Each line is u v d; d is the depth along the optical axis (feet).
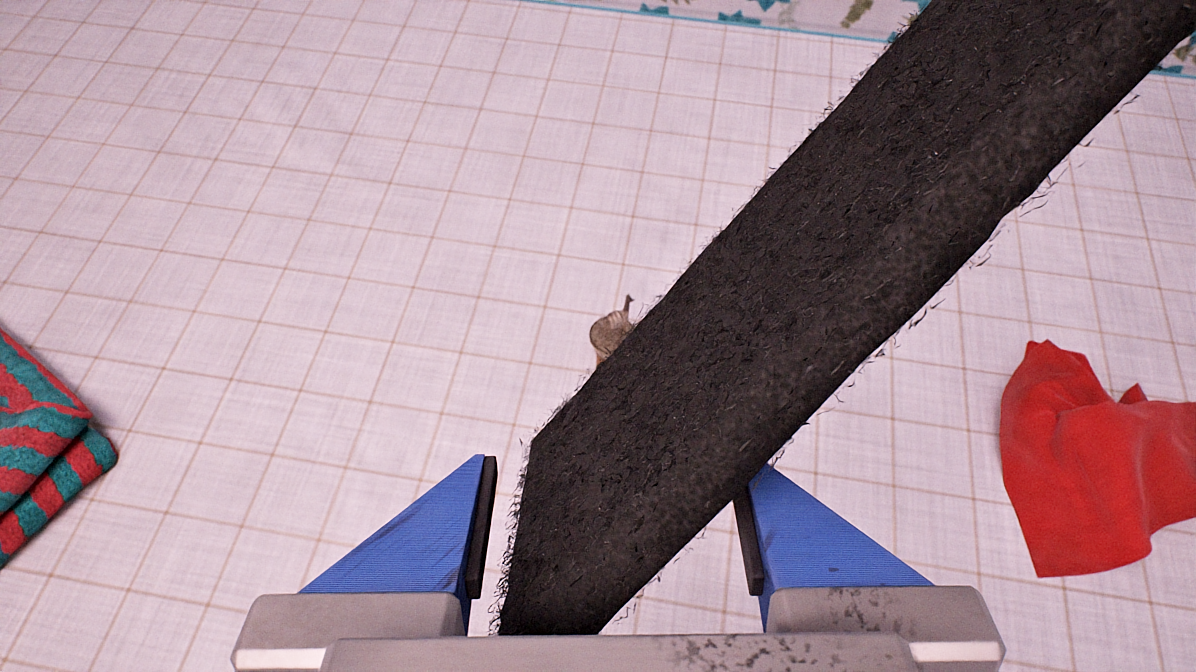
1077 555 1.597
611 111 2.277
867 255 0.398
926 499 1.664
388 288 1.940
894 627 0.371
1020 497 1.662
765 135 2.230
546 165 2.162
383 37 2.443
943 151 0.396
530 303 1.920
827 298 0.391
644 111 2.278
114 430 1.733
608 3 2.517
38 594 1.546
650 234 2.037
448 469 1.691
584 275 1.966
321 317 1.894
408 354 1.841
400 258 1.990
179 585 1.557
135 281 1.946
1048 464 1.703
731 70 2.374
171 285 1.940
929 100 0.470
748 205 0.660
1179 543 1.617
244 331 1.871
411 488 1.668
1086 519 1.632
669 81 2.346
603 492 0.470
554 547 0.475
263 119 2.249
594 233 2.037
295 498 1.654
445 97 2.302
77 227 2.035
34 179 2.121
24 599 1.541
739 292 0.521
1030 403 1.769
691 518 0.424
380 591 0.402
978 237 0.390
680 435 0.430
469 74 2.356
